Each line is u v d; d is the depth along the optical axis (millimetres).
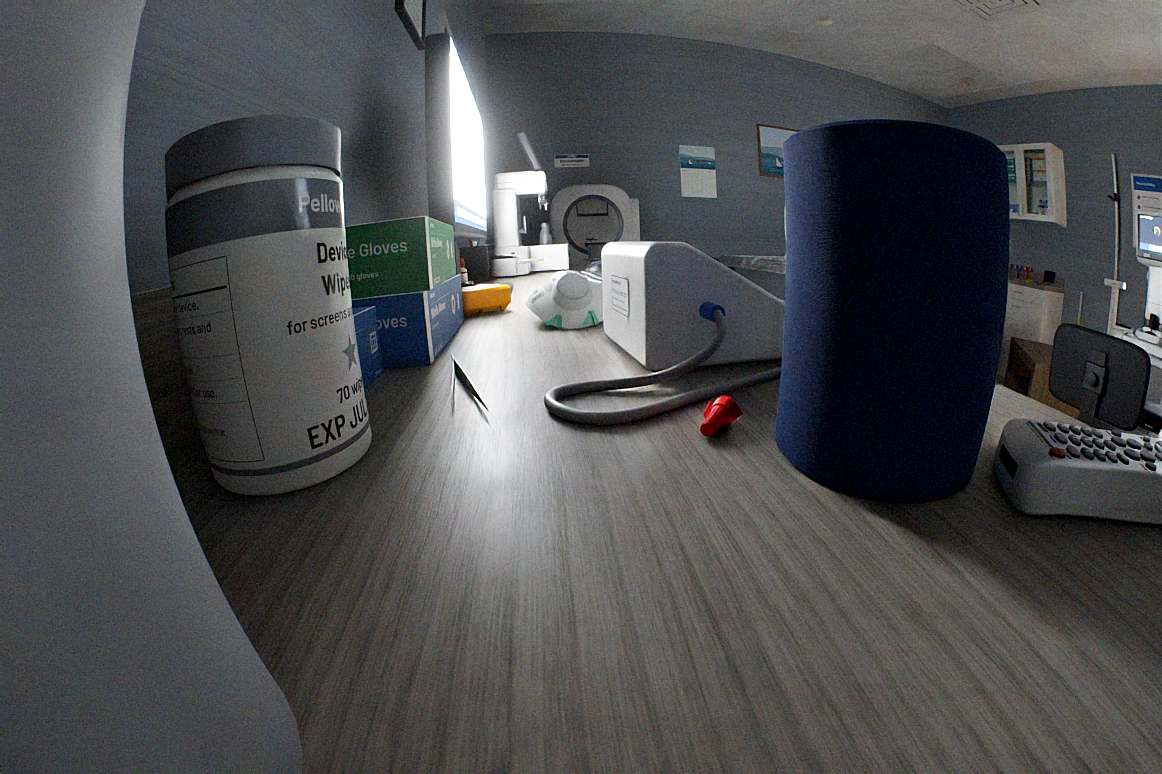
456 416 261
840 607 100
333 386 184
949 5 1438
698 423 234
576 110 3083
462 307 574
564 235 2954
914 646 79
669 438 219
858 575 111
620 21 2708
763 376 268
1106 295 1737
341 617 108
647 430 230
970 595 87
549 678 92
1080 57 1052
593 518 158
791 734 67
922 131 103
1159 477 61
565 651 100
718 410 223
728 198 3354
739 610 108
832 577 113
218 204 133
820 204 143
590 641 103
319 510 163
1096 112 1324
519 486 183
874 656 81
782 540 134
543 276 1277
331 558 134
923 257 116
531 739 75
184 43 188
